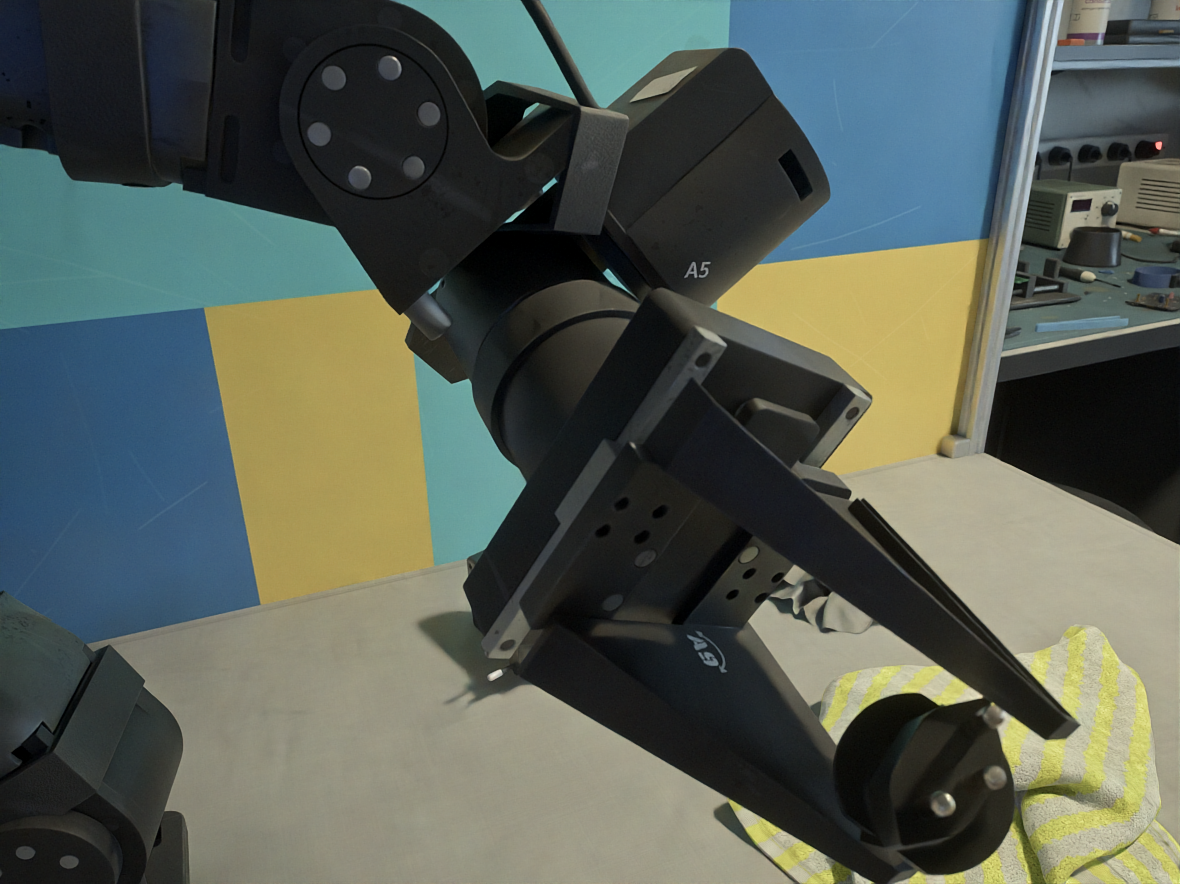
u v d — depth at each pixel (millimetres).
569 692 210
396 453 646
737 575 232
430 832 452
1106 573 669
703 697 213
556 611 208
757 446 180
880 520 227
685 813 461
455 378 320
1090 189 1475
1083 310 1145
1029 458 1831
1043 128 1712
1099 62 1368
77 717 303
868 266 759
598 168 240
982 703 182
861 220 738
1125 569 674
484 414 259
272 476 616
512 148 261
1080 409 1703
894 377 817
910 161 737
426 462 659
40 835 287
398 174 229
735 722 211
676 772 488
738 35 636
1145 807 431
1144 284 1254
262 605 646
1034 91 738
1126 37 1427
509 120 293
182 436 582
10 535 561
